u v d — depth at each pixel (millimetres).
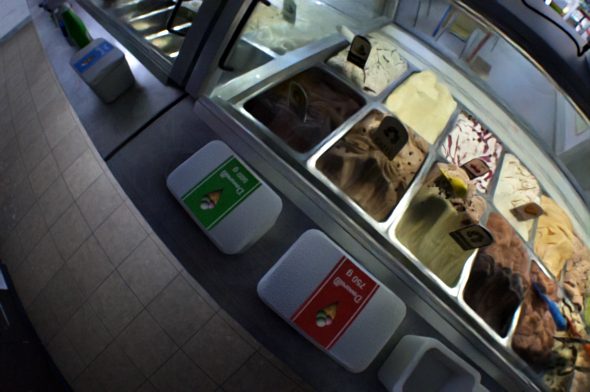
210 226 338
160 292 1203
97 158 1437
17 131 1448
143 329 1115
